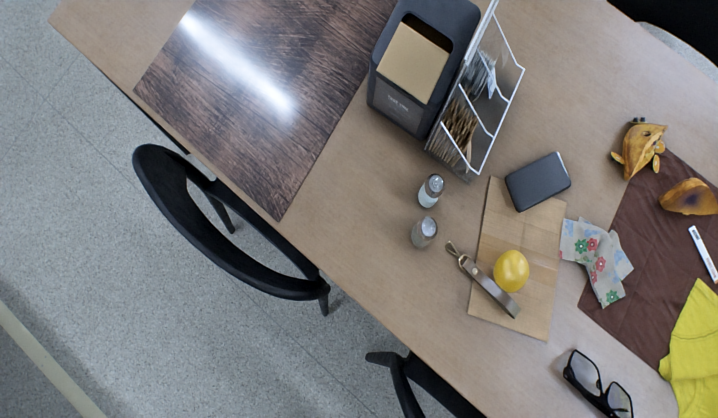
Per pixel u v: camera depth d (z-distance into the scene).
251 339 1.441
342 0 0.867
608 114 0.825
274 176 0.791
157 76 0.830
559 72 0.842
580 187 0.795
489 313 0.743
